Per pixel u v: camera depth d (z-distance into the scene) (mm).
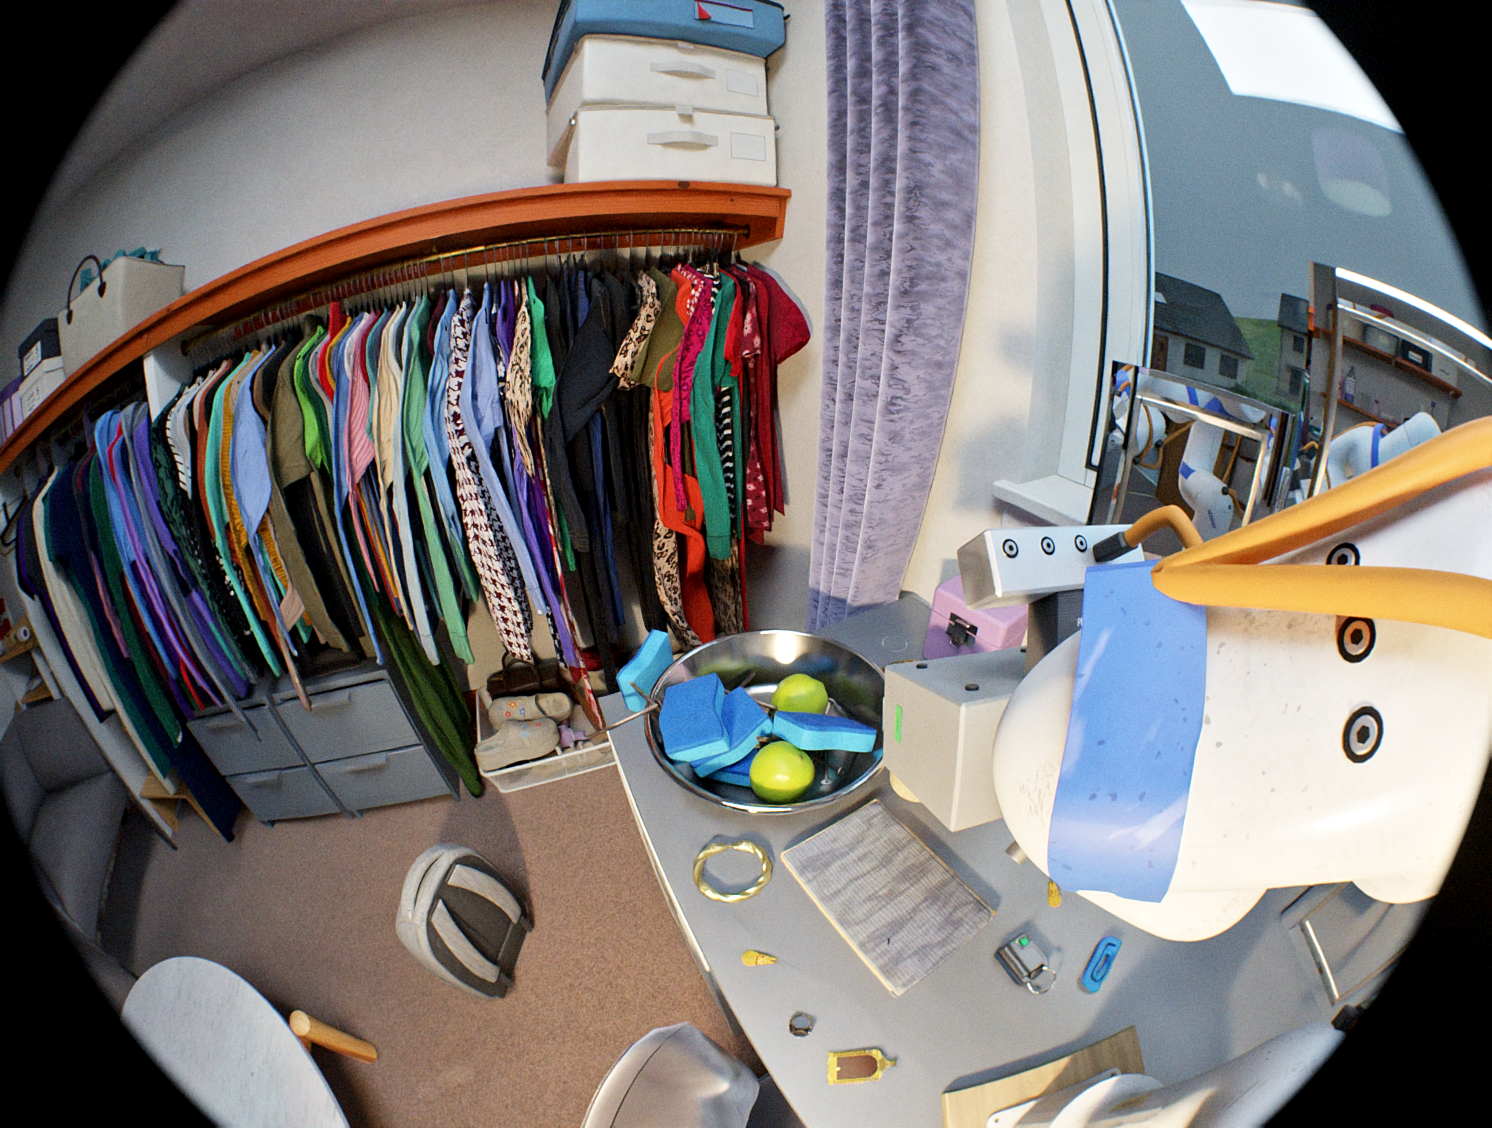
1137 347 483
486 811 1205
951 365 617
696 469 1031
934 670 228
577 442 936
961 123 420
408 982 659
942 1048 230
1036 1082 163
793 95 786
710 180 840
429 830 1106
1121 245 447
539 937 869
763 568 1530
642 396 992
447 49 718
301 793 939
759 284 957
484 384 807
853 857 420
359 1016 513
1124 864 56
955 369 624
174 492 526
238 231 656
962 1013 257
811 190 860
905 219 491
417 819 1132
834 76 475
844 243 610
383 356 685
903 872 397
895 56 387
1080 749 70
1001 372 611
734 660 673
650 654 652
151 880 439
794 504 1265
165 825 651
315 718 910
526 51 832
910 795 484
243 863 752
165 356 472
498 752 1219
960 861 409
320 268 587
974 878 387
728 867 433
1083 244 499
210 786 744
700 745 483
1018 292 540
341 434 698
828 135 537
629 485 1121
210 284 445
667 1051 253
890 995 290
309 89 554
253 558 681
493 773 1210
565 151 896
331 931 702
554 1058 581
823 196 834
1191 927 59
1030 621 177
